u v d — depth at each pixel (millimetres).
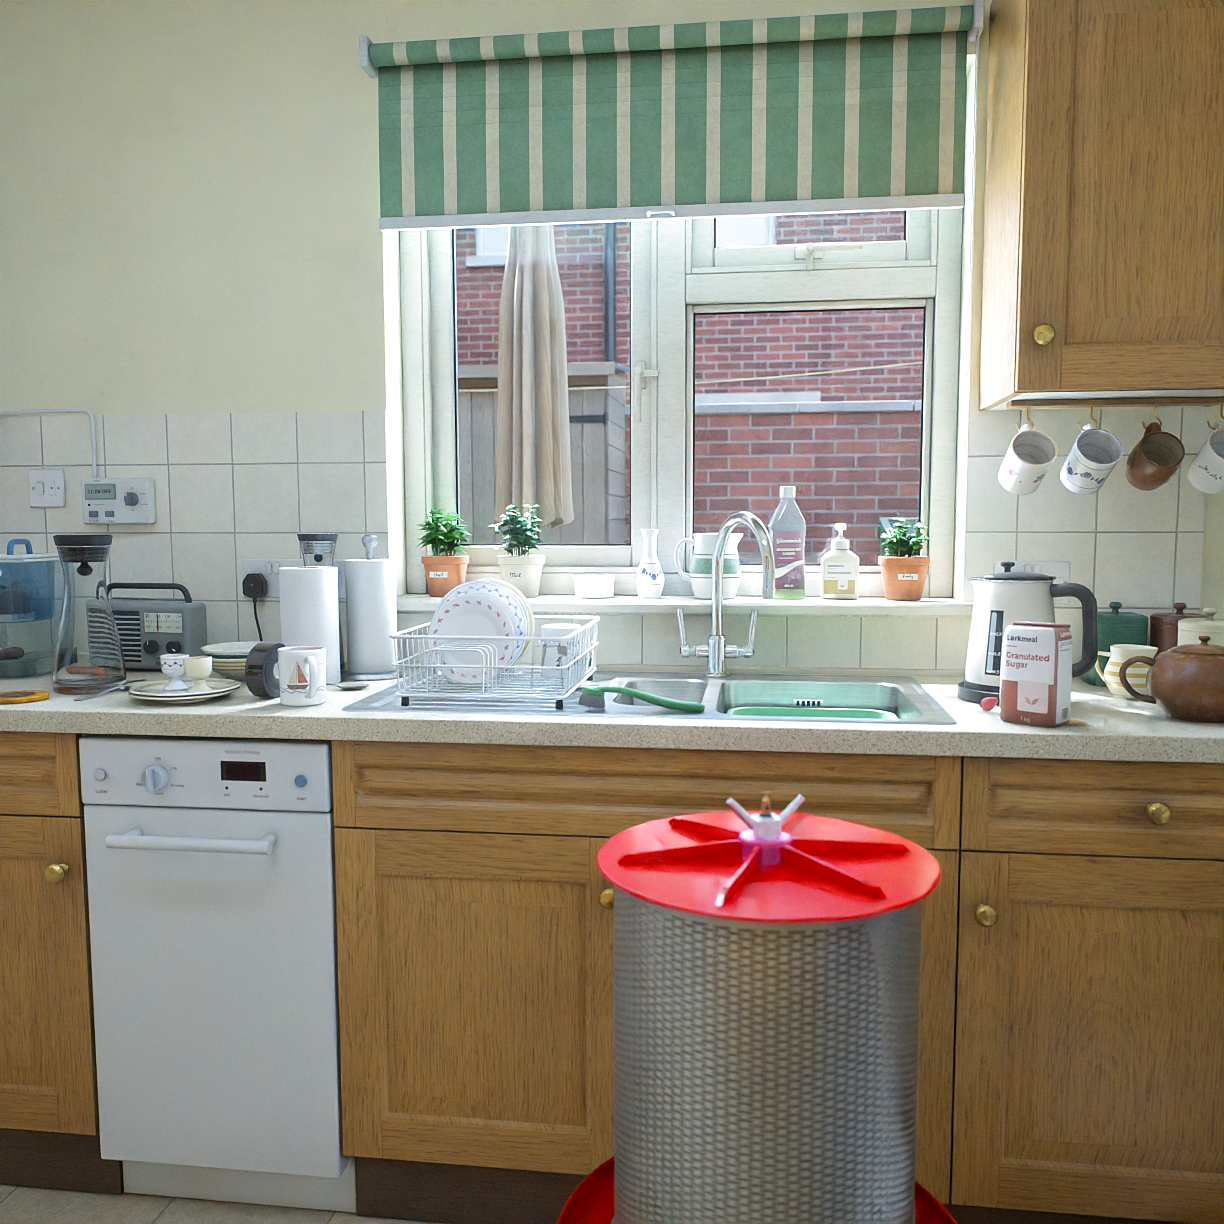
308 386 2282
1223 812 1559
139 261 2307
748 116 2094
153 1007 1818
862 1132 1092
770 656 2195
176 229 2289
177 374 2319
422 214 2197
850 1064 1078
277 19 2219
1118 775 1573
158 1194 1925
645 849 1250
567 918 1710
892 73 2053
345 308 2256
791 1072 1067
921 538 2154
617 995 1201
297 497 2300
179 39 2250
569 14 2139
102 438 2347
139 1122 1842
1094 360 1768
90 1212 1885
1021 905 1617
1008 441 2094
